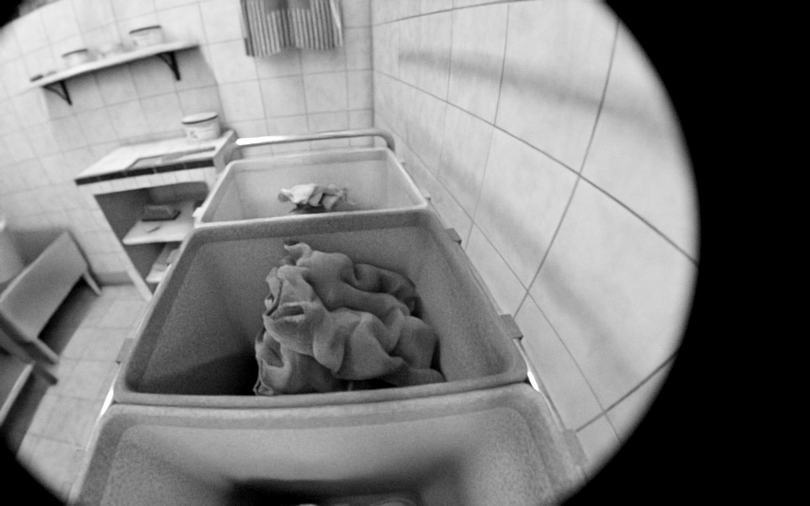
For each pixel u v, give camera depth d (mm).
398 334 396
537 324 286
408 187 554
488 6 285
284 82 1010
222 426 238
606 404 181
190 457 324
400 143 772
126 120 1066
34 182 1207
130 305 1482
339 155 715
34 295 1085
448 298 405
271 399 239
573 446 176
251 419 227
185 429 252
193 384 401
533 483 192
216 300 535
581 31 174
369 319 364
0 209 1289
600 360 195
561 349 246
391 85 777
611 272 189
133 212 1144
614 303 185
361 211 477
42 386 1072
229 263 522
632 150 159
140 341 301
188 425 240
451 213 500
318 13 816
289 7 820
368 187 771
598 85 176
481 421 258
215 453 306
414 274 542
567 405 229
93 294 1571
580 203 218
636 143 154
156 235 1062
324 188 599
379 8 754
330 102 1057
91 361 1192
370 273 462
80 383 1095
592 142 194
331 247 504
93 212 955
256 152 1172
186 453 313
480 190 394
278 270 410
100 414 238
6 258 1069
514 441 232
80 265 1396
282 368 377
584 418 204
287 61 965
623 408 163
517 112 286
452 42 396
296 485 448
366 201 796
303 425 234
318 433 253
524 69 258
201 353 444
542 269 276
